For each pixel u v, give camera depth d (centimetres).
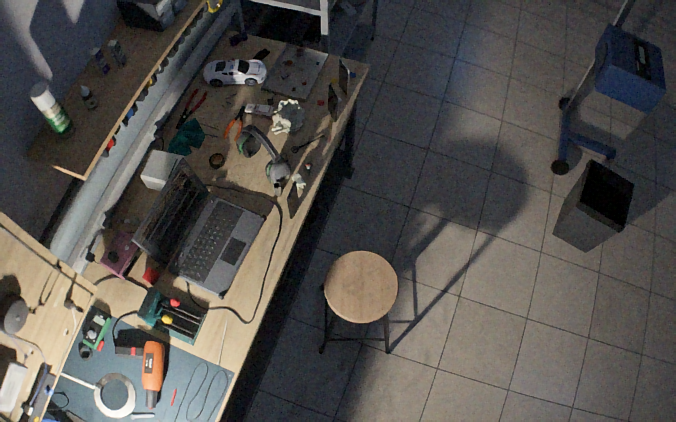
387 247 269.8
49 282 114.7
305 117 197.2
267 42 215.5
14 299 98.3
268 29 262.5
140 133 180.1
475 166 290.5
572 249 266.8
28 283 106.0
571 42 338.0
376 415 232.2
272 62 210.1
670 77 327.3
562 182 285.5
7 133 112.8
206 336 161.0
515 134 300.3
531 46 334.3
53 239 147.5
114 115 126.6
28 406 112.1
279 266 171.3
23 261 102.2
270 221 178.4
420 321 252.2
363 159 293.1
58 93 128.3
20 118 116.0
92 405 149.9
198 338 160.7
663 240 267.3
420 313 254.0
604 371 235.4
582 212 235.6
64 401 150.0
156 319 156.0
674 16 363.5
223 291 165.2
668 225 271.6
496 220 275.4
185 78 193.8
